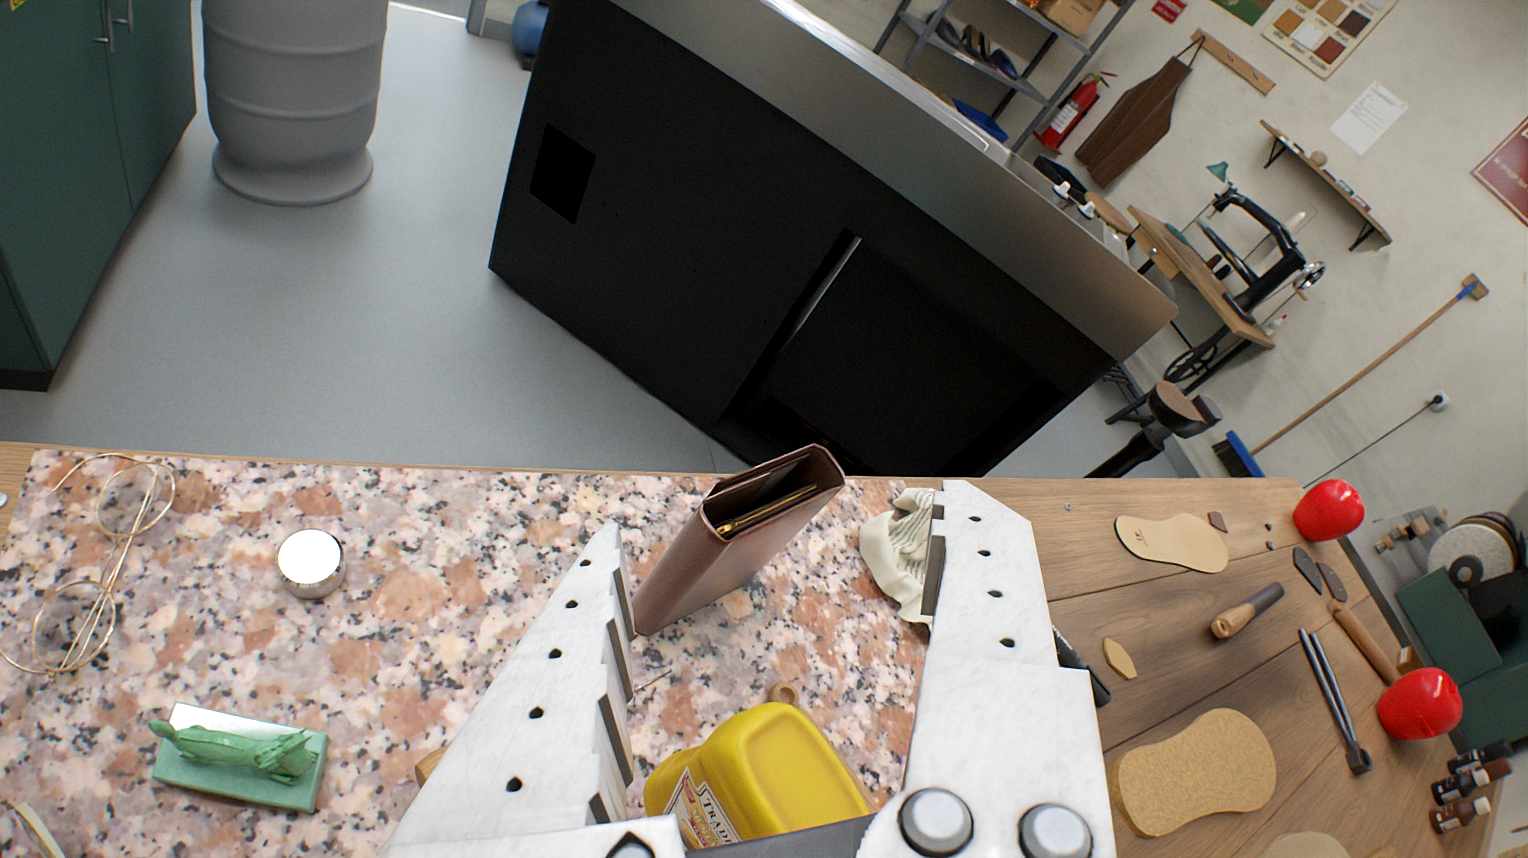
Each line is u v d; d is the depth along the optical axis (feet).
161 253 4.105
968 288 3.938
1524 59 5.419
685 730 1.140
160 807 0.674
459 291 5.357
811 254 4.248
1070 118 11.559
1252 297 8.193
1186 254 9.121
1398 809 2.069
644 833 0.167
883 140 3.602
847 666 1.389
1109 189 11.227
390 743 0.898
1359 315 7.579
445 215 5.847
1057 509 2.173
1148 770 1.557
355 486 1.125
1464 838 2.052
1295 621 2.567
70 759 0.636
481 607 1.107
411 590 1.064
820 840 0.177
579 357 5.542
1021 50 10.958
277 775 0.726
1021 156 13.063
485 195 6.295
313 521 1.046
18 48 2.059
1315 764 1.978
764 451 5.660
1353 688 2.480
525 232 5.160
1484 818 2.093
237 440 3.670
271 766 0.692
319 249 4.896
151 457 0.949
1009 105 11.955
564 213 6.190
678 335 5.113
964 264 3.863
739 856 0.173
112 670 0.738
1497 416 6.006
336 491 1.100
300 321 4.418
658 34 3.786
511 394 4.967
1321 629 2.661
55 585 0.749
